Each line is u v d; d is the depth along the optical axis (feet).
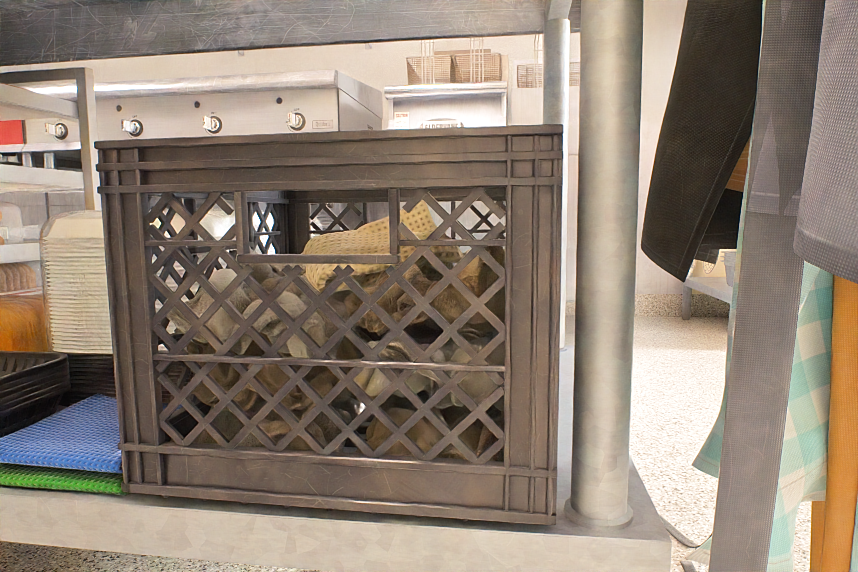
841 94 0.617
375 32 3.262
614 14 1.184
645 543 1.270
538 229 1.193
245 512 1.405
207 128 6.322
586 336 1.292
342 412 1.631
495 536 1.317
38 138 6.822
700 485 3.322
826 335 1.248
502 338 1.238
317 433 1.489
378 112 8.036
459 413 1.645
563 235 3.001
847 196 0.610
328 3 3.278
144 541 1.452
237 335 1.335
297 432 1.341
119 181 1.328
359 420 1.313
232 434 1.497
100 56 3.590
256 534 1.404
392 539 1.354
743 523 1.012
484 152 1.187
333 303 1.562
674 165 1.718
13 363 2.058
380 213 8.249
